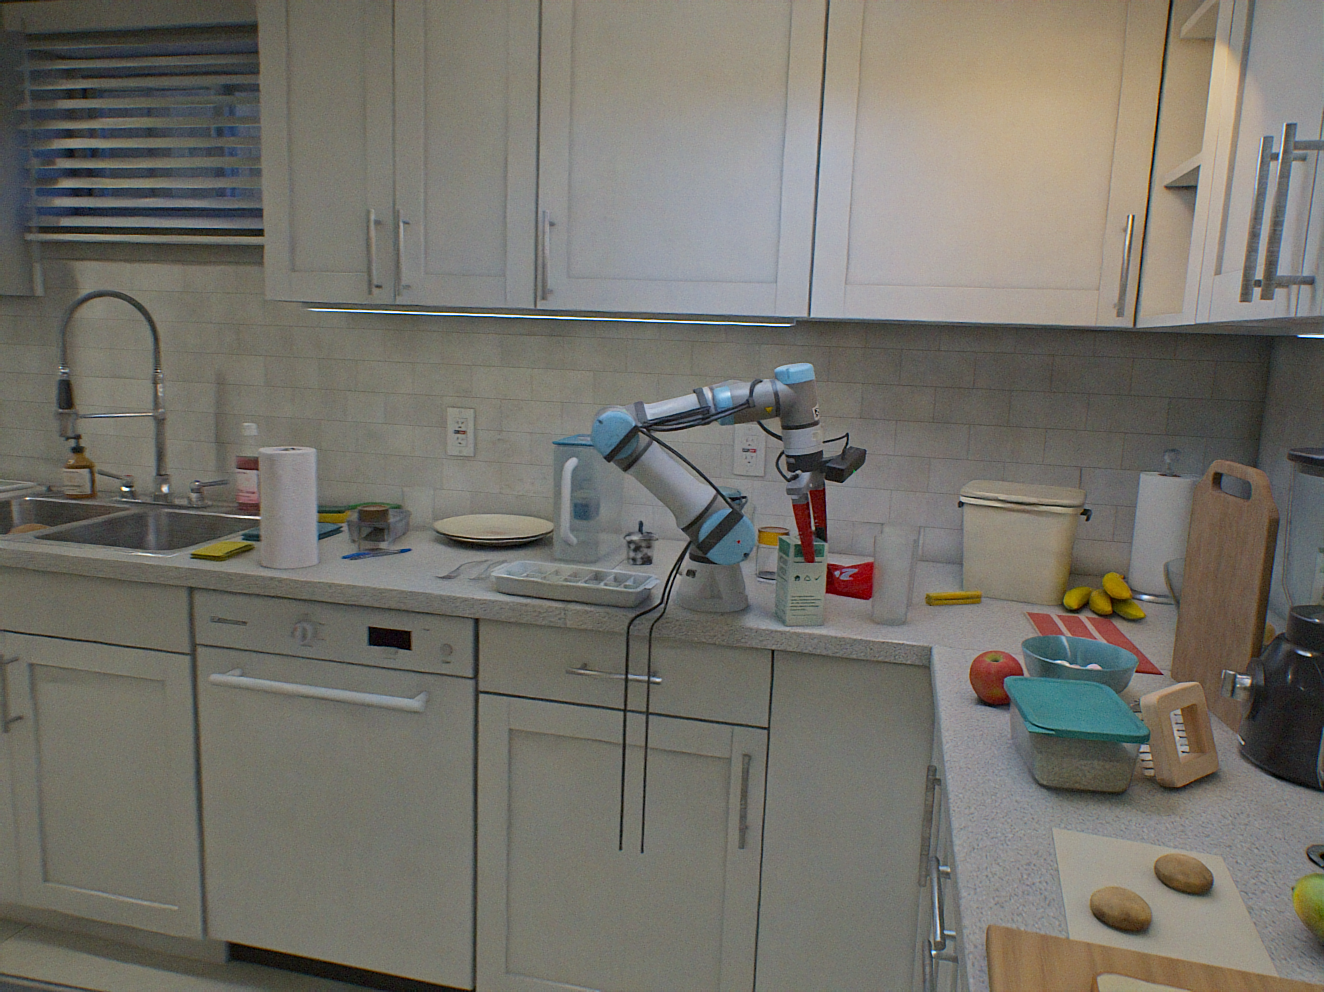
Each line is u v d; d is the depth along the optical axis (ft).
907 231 5.867
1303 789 3.606
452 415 7.840
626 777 5.859
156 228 8.290
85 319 8.553
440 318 7.763
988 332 6.809
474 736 6.061
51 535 7.067
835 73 5.809
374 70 6.487
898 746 5.411
